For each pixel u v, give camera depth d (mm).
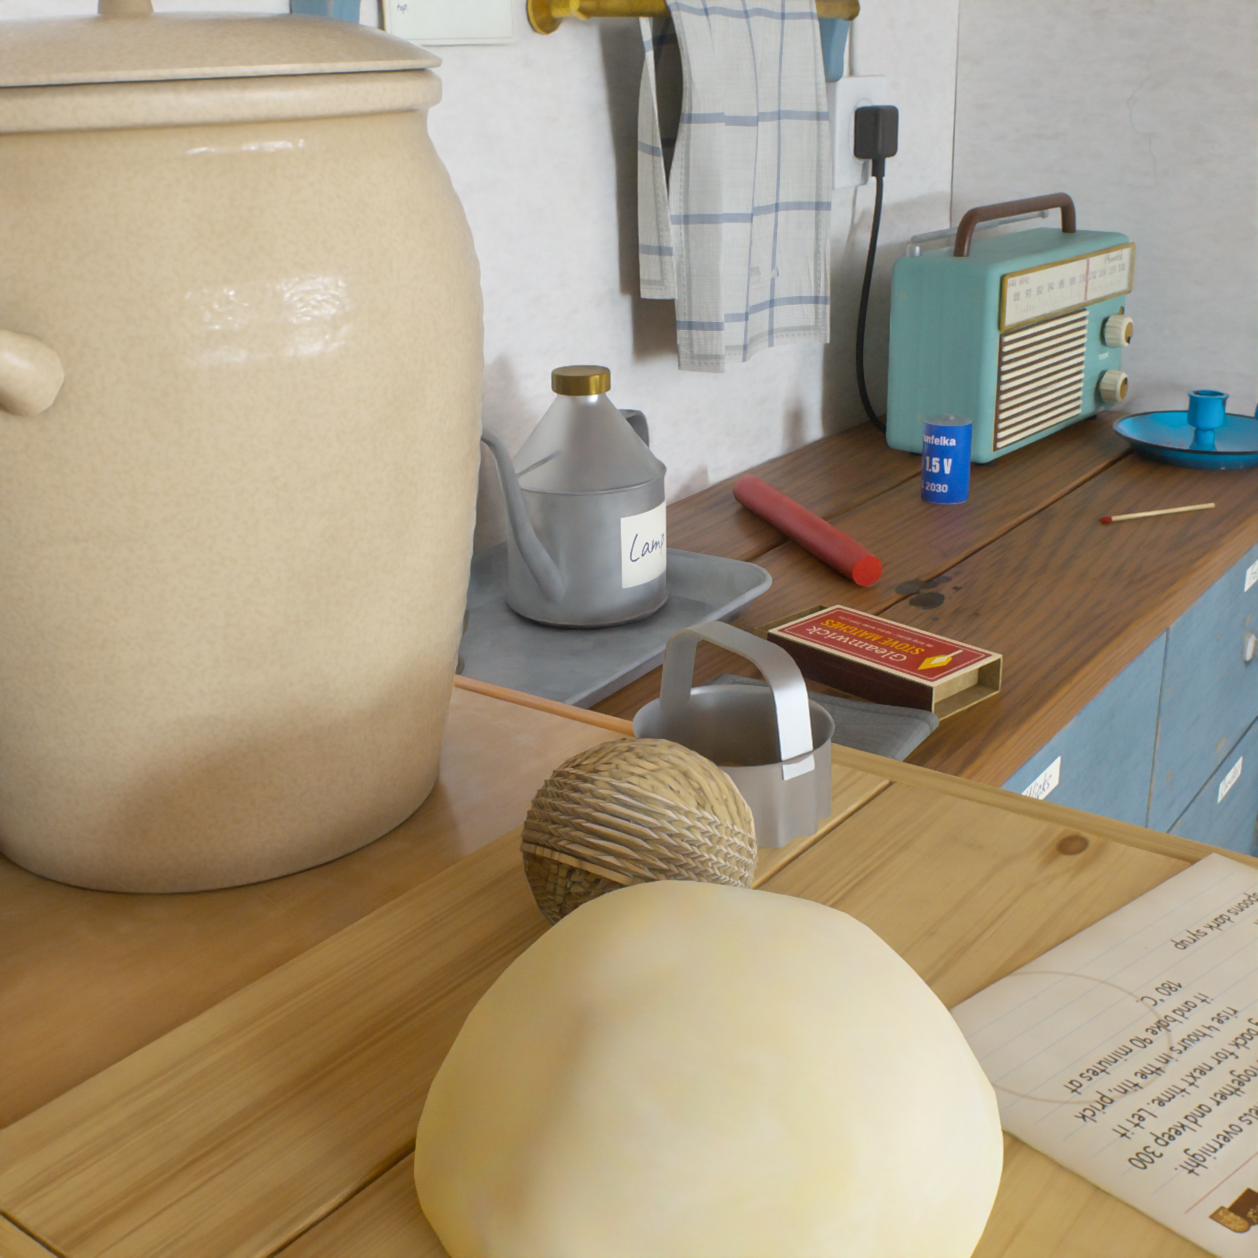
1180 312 1311
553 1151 275
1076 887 439
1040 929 419
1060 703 775
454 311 467
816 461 1205
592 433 841
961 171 1386
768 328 1083
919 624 866
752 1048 277
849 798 494
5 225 397
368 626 468
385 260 436
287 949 455
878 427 1271
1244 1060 361
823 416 1278
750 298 1052
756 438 1197
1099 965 400
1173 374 1330
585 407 844
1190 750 1041
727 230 993
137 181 399
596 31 948
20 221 396
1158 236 1303
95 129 392
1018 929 419
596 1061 277
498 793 548
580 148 958
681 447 1114
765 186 1035
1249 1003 382
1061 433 1276
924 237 1157
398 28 802
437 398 464
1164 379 1336
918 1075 284
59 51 390
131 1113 353
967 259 1132
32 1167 336
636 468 846
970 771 694
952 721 742
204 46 400
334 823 495
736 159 981
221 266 406
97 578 426
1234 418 1245
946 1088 289
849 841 468
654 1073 273
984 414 1144
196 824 472
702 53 918
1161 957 403
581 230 974
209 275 404
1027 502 1088
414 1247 312
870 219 1282
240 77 403
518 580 869
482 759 574
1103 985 391
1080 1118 343
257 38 411
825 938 308
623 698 777
